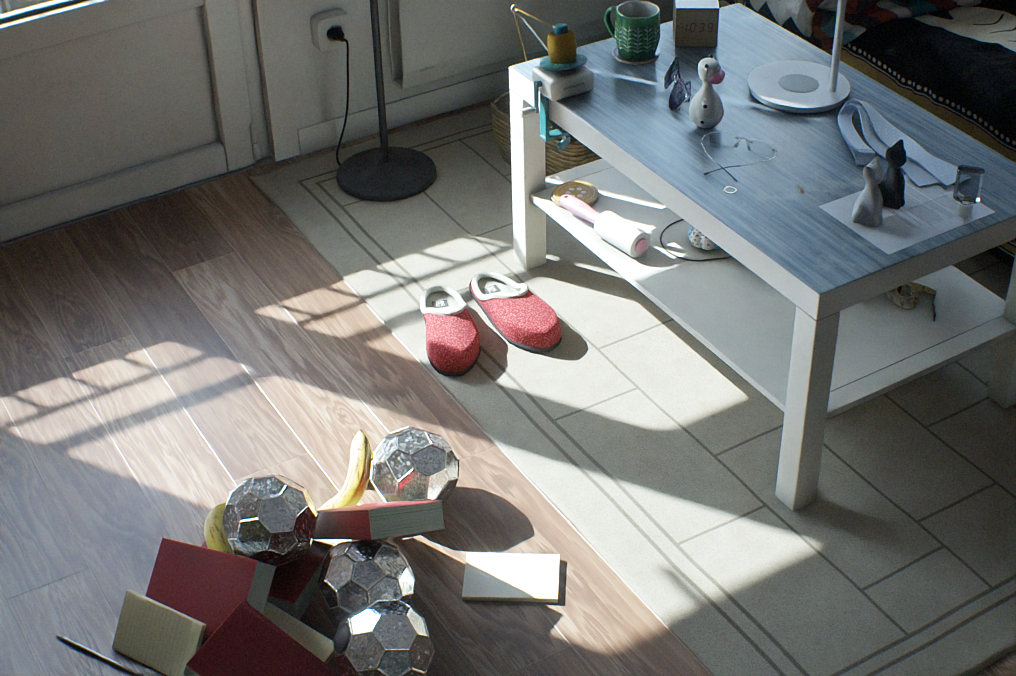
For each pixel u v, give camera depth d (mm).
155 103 3331
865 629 2329
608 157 2689
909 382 2818
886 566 2437
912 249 2369
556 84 2754
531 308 2924
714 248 2843
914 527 2508
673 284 2766
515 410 2780
